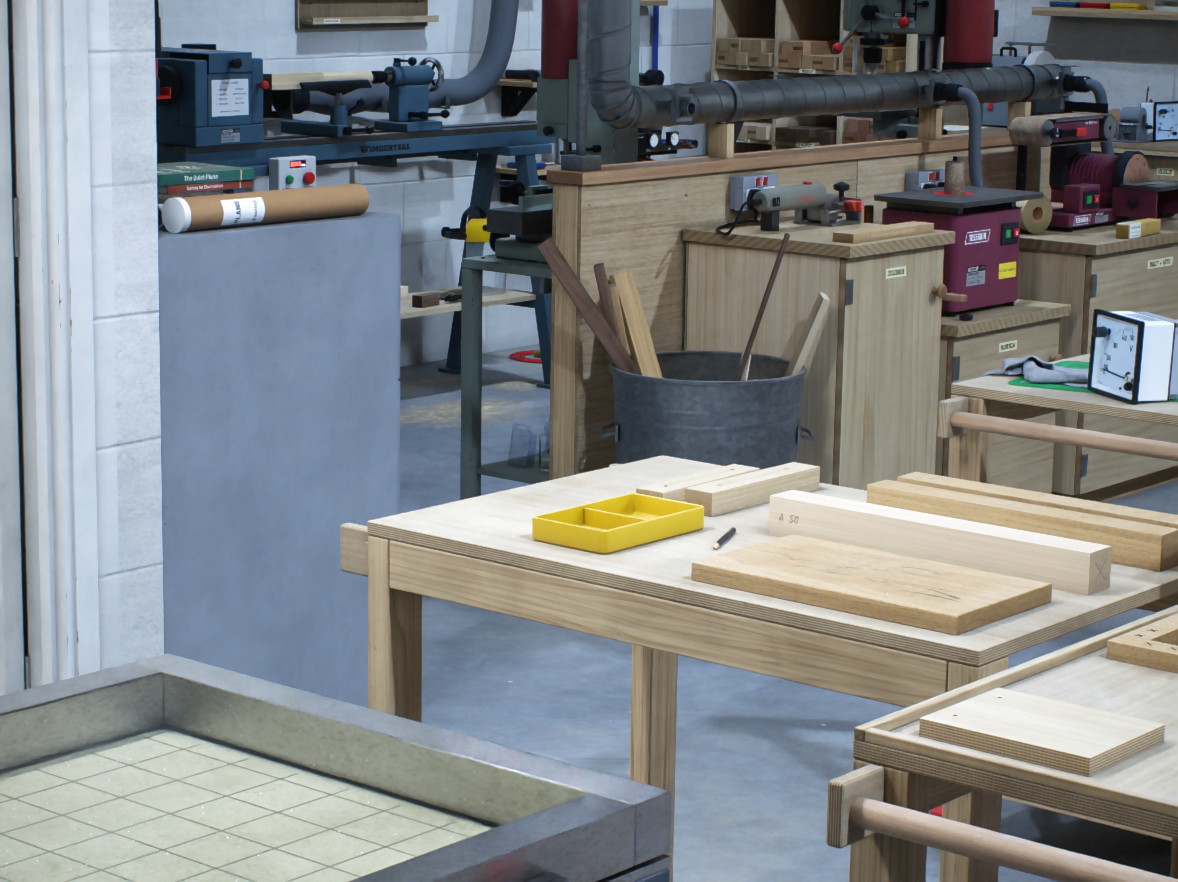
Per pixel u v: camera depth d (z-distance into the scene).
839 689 2.904
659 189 6.473
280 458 4.892
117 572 4.622
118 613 4.637
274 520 4.901
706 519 3.385
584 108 6.268
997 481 6.940
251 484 4.844
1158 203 7.630
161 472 4.670
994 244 6.903
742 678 5.643
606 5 6.259
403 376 9.400
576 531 3.201
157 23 4.654
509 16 9.444
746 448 6.053
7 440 4.531
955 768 2.396
